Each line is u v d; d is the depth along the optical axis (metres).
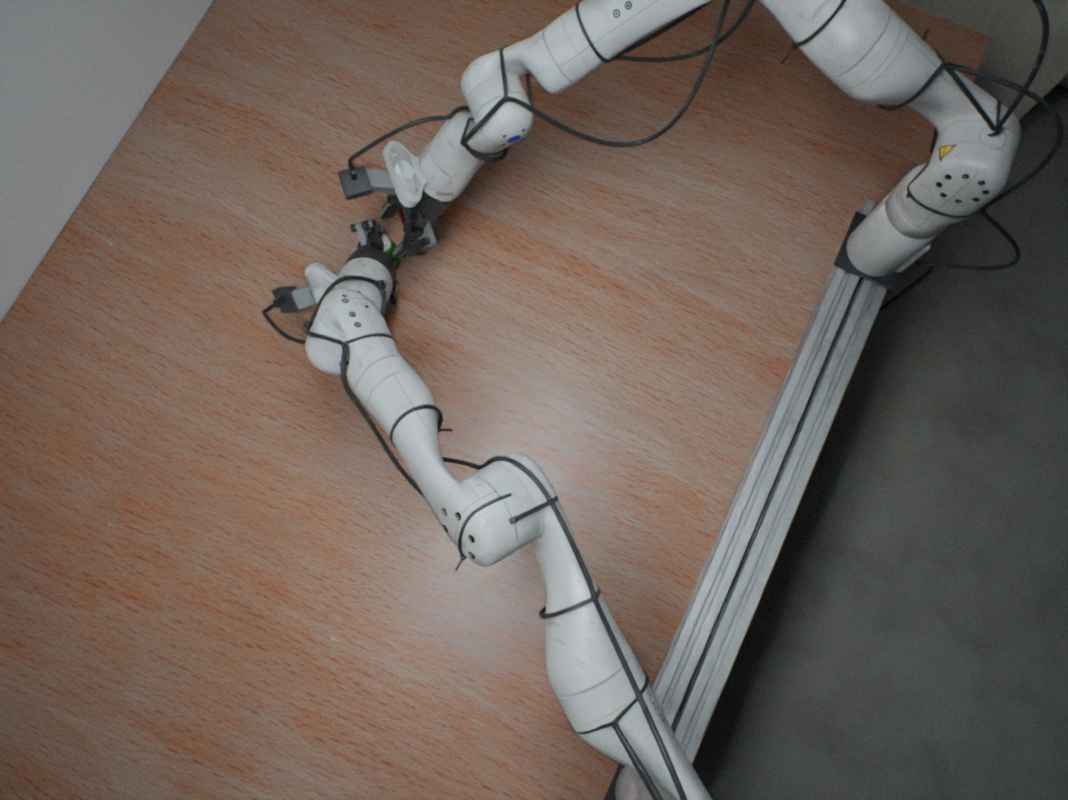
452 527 0.775
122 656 1.151
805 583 1.883
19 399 1.234
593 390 1.238
